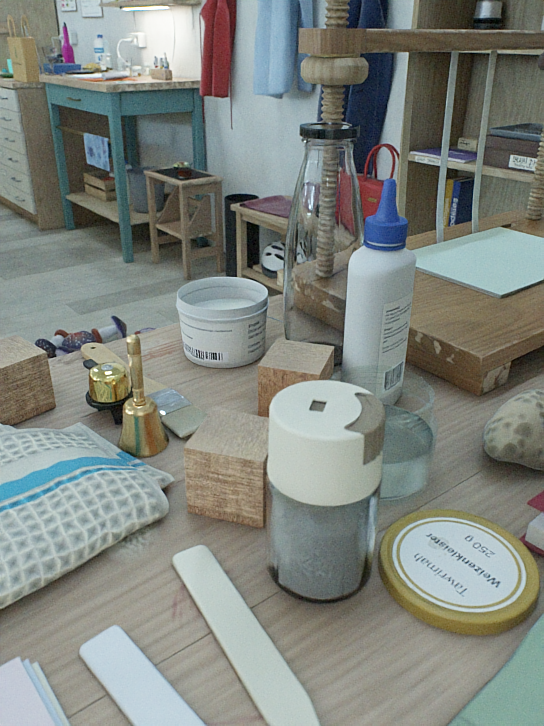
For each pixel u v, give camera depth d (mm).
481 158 799
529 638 316
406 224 462
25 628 330
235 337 570
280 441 307
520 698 290
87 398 495
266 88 2767
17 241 3874
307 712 285
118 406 490
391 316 478
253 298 624
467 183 2215
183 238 3192
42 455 423
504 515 409
